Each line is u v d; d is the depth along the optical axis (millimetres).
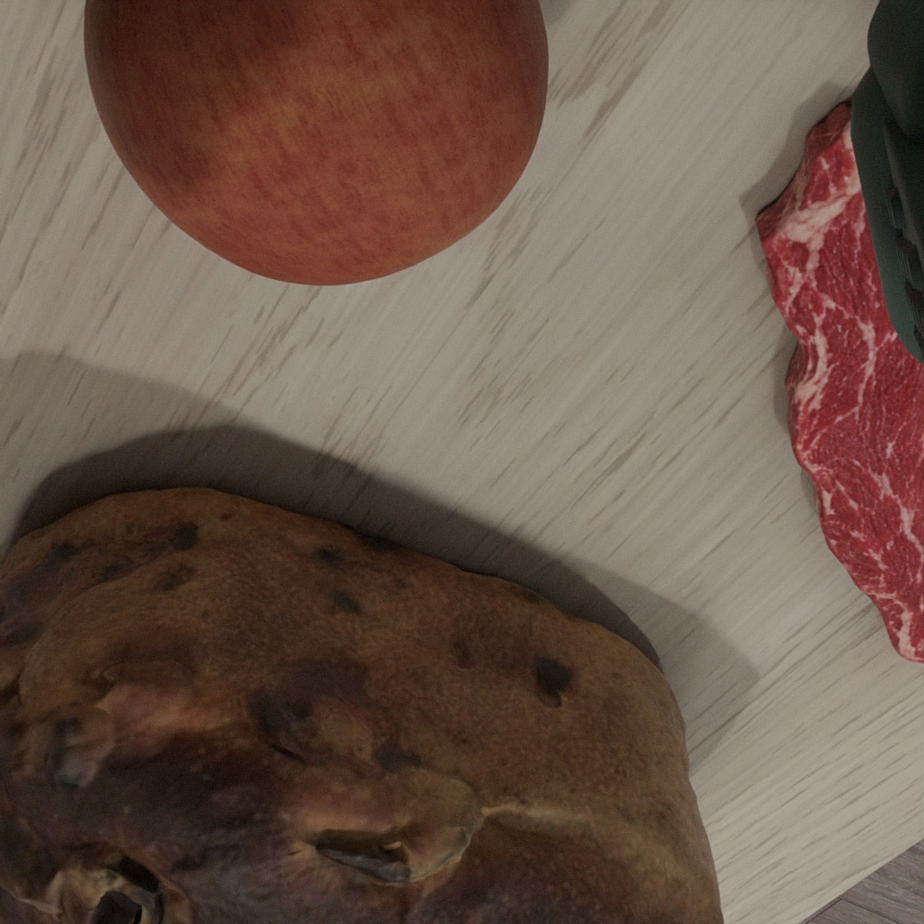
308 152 171
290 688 251
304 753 242
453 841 246
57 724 238
